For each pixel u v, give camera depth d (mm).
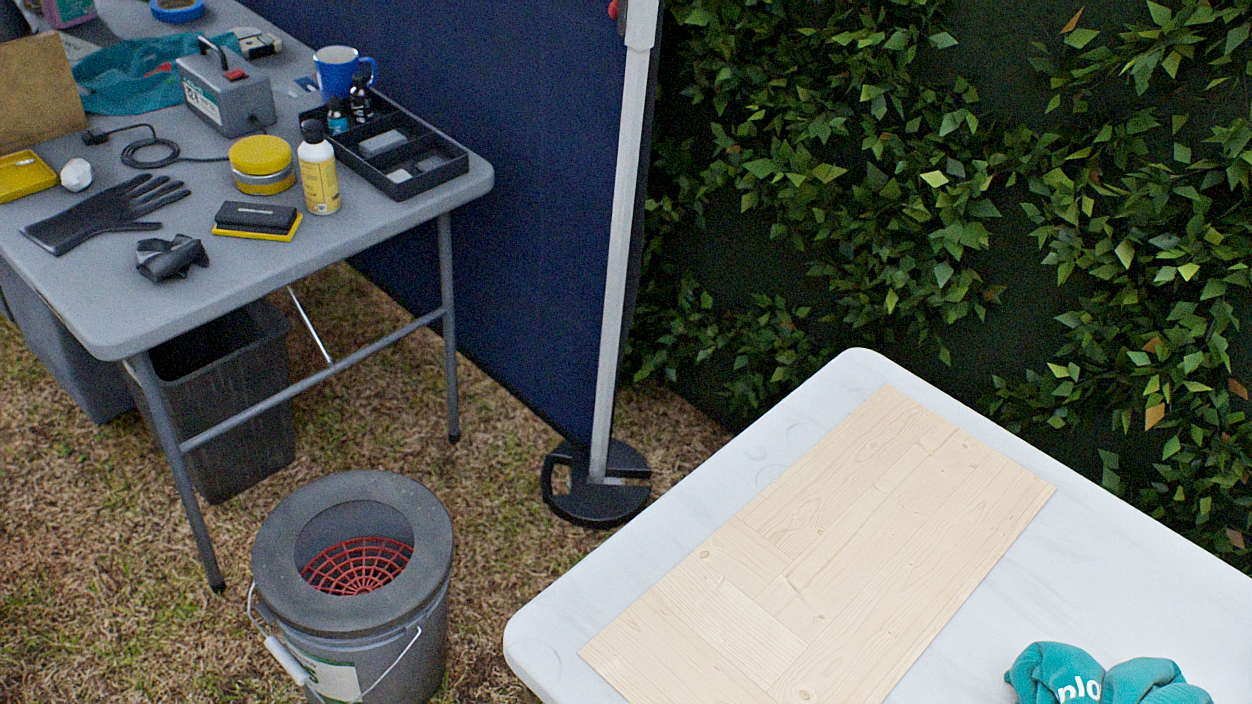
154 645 1816
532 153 1859
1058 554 1226
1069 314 1474
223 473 2024
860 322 1711
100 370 2141
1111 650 1129
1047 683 1015
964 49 1471
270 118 1810
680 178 1939
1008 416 1650
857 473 1296
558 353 2110
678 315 2140
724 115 1861
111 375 2165
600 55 1607
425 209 1680
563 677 1048
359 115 1826
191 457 1952
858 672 1079
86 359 2102
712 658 1077
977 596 1169
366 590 1690
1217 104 1205
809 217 1662
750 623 1113
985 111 1492
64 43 1987
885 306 1657
